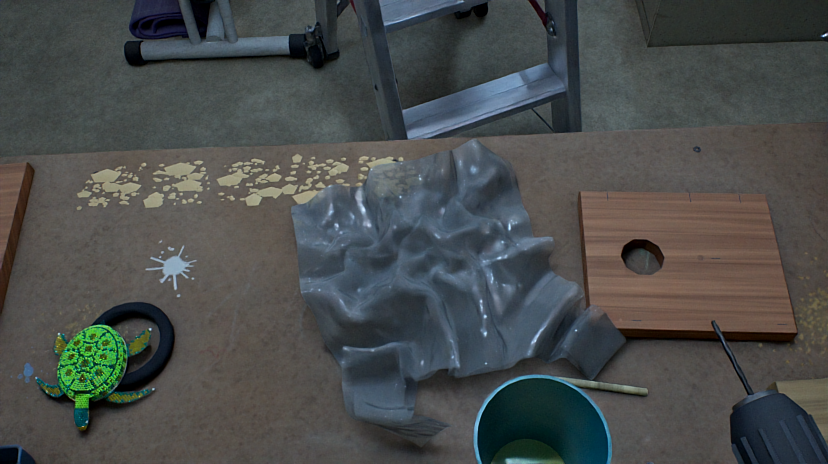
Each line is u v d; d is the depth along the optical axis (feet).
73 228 2.369
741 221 2.239
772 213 2.311
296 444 1.984
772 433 1.202
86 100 6.617
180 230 2.352
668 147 2.458
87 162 2.507
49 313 2.214
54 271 2.289
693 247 2.198
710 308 2.093
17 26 7.158
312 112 6.459
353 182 2.427
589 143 2.478
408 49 6.817
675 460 1.930
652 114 6.317
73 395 2.004
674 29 6.548
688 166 2.415
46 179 2.475
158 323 2.141
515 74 5.333
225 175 2.459
